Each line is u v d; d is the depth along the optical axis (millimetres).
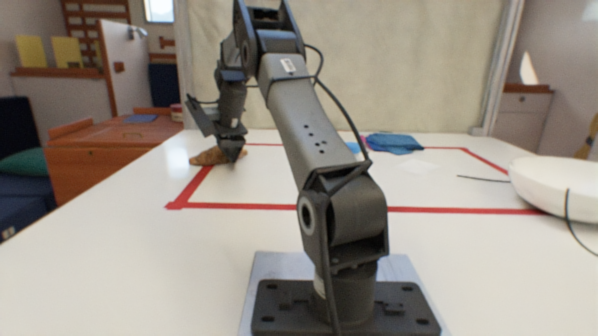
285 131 355
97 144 1367
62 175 1380
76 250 449
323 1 1089
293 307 326
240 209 582
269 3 1098
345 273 295
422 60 1168
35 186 1563
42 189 1531
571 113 1997
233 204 601
